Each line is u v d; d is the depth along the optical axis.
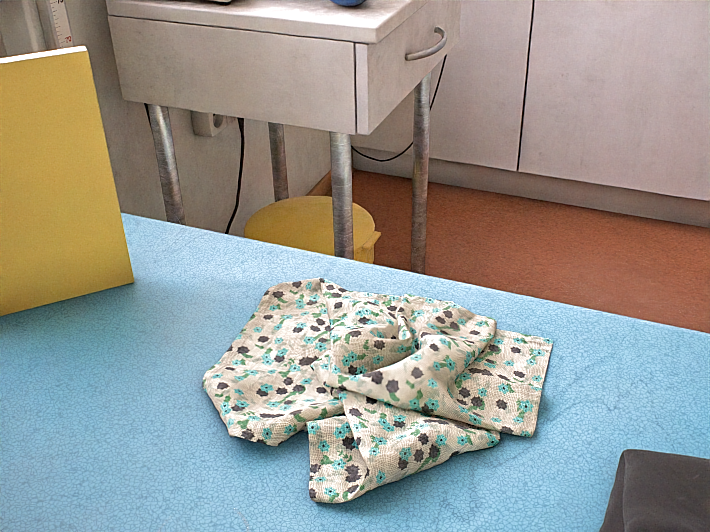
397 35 1.209
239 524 0.504
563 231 2.114
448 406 0.557
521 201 2.253
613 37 1.904
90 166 0.660
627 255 2.011
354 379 0.572
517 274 1.951
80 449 0.560
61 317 0.689
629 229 2.115
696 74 1.875
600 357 0.630
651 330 0.657
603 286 1.902
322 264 0.749
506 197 2.274
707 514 0.480
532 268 1.972
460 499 0.517
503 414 0.574
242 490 0.527
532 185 2.244
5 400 0.603
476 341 0.627
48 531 0.502
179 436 0.568
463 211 2.213
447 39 1.454
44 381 0.620
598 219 2.161
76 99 0.630
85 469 0.545
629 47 1.902
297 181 2.143
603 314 0.677
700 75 1.873
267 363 0.629
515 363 0.624
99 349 0.652
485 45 2.031
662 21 1.845
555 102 2.037
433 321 0.645
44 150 0.638
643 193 2.133
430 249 2.054
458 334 0.643
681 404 0.585
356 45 1.113
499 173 2.264
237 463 0.546
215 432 0.571
